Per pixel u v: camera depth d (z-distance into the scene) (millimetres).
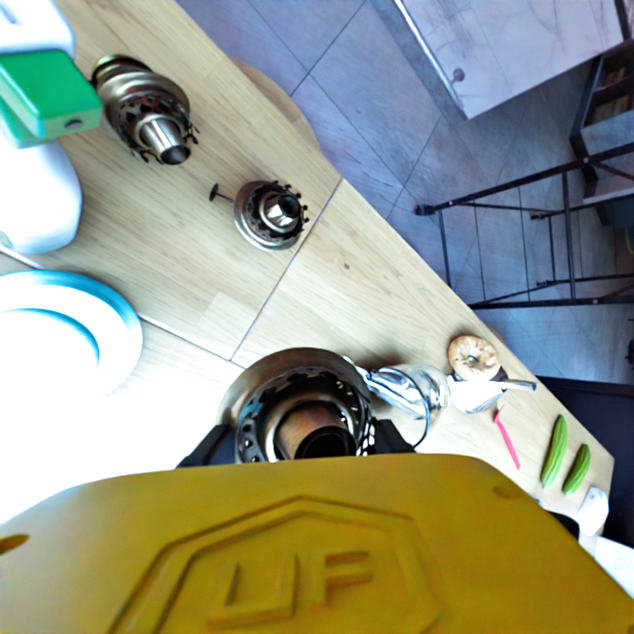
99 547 51
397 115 1633
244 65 607
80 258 282
